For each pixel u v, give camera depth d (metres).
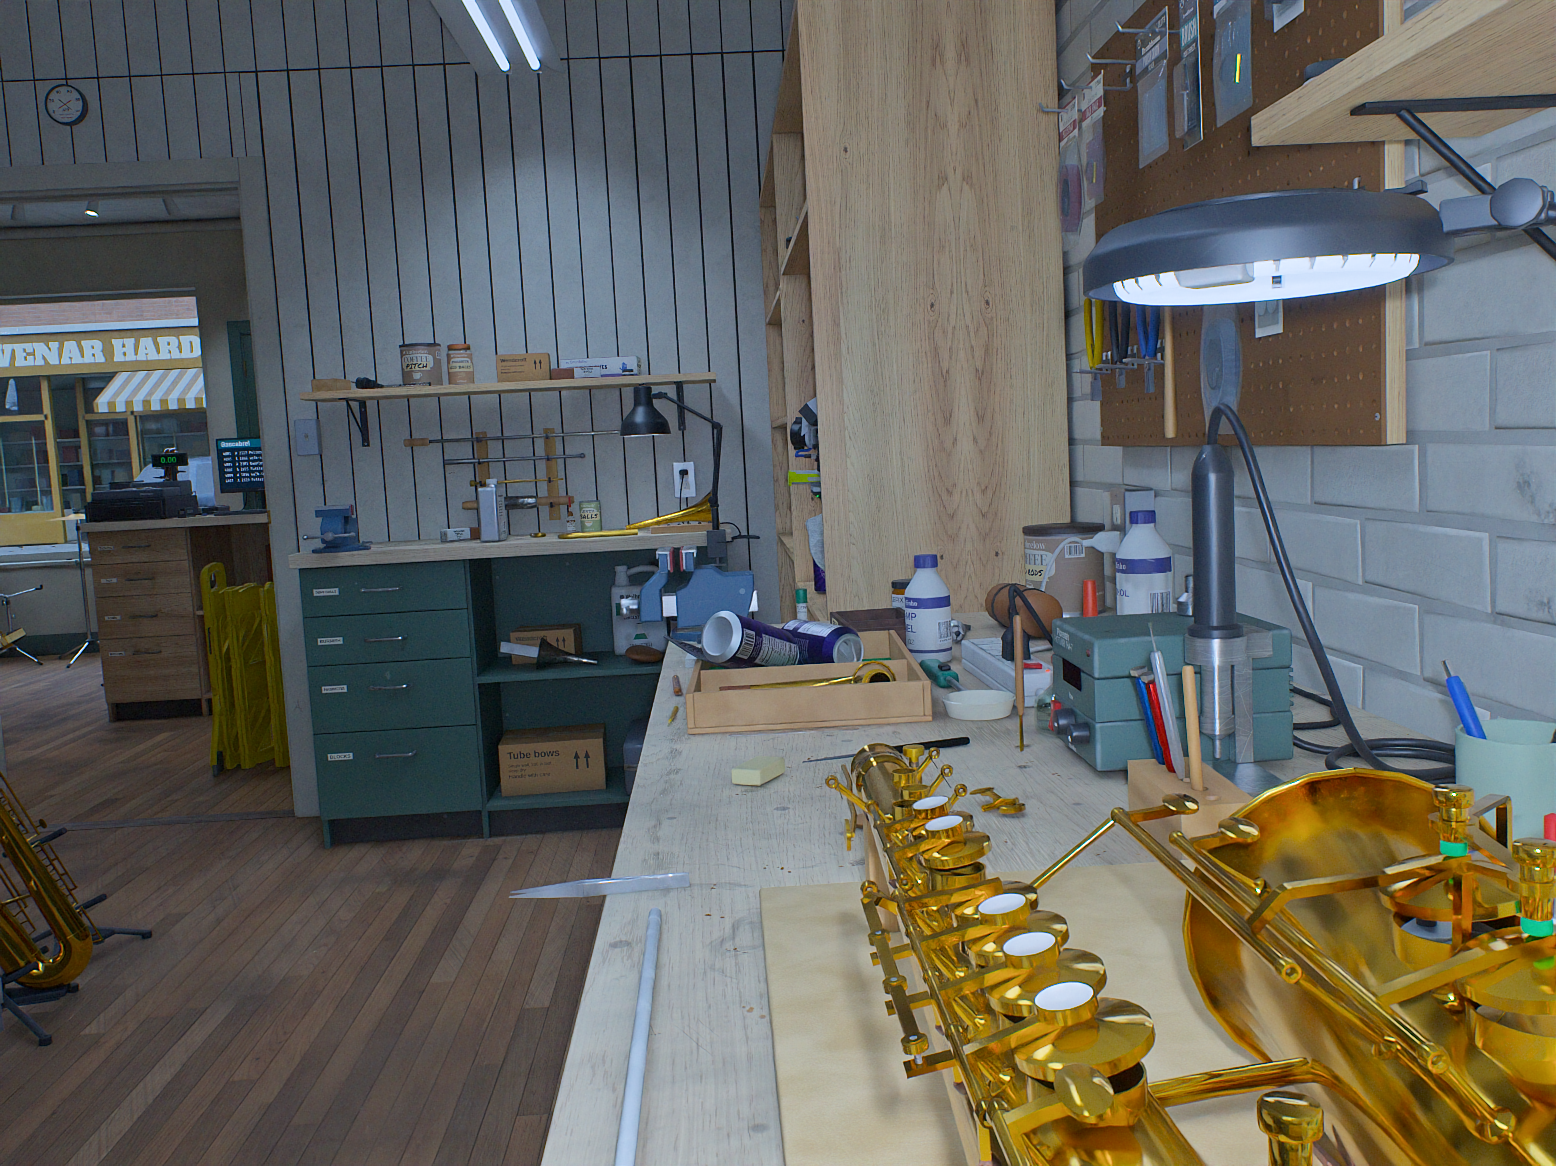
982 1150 0.333
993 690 1.425
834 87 2.305
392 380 4.373
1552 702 1.044
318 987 3.008
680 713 1.486
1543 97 0.918
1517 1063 0.330
